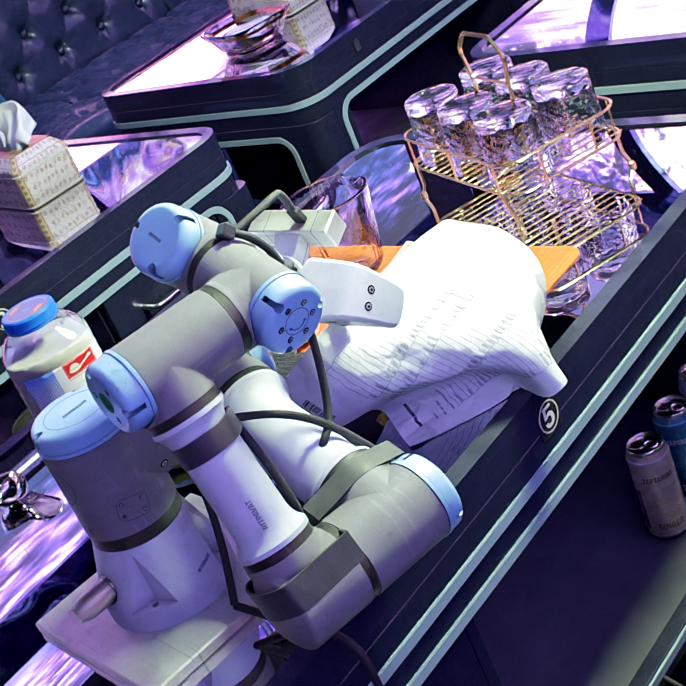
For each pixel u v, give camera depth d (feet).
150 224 3.407
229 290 3.227
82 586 4.120
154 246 3.381
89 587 4.100
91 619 3.747
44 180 8.006
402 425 4.325
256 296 3.216
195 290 3.369
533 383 4.118
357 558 3.248
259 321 3.210
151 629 3.777
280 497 3.255
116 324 7.462
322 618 3.191
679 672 5.585
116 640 3.806
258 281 3.238
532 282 4.304
